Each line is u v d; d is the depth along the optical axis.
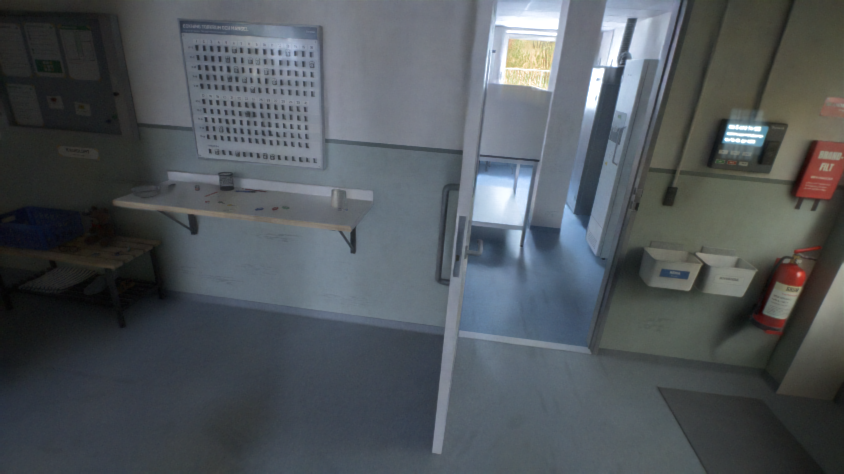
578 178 5.235
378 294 2.714
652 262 2.208
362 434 1.976
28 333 2.493
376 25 2.106
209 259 2.800
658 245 2.320
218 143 2.424
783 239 2.219
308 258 2.686
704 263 2.198
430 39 2.095
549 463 1.889
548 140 4.315
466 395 2.257
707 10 1.882
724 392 2.396
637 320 2.523
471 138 1.338
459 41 2.080
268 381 2.261
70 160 2.661
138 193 2.218
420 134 2.284
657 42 4.637
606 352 2.636
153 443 1.852
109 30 2.250
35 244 2.523
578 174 5.256
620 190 3.767
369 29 2.118
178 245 2.793
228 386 2.206
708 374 2.539
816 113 1.974
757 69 1.941
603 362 2.591
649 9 4.358
